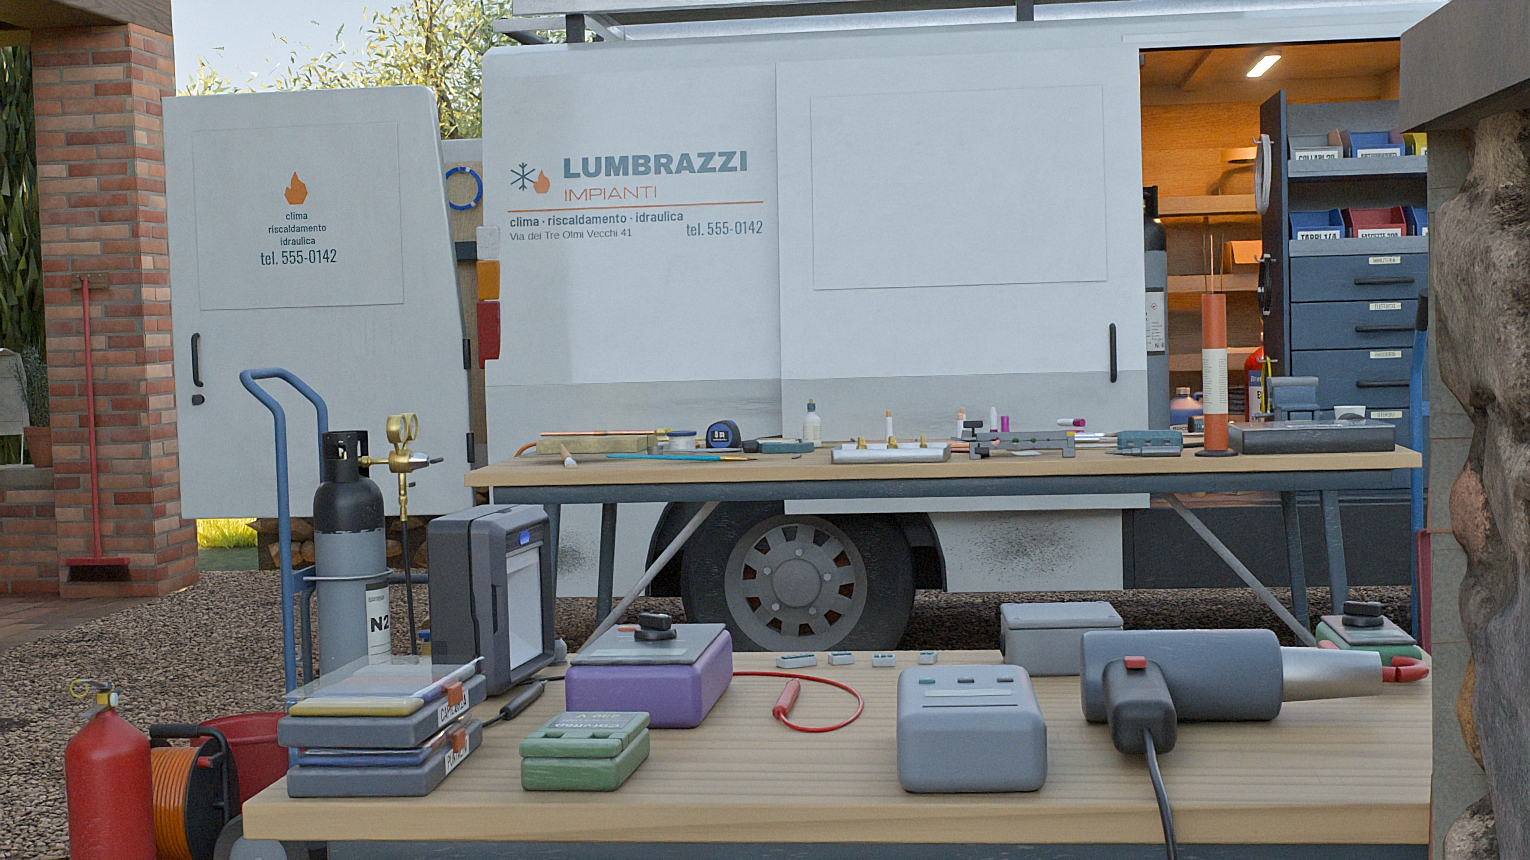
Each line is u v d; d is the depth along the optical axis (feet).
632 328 18.863
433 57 48.952
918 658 5.889
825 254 18.295
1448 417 3.790
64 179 27.513
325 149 19.324
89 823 11.979
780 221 18.374
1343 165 18.590
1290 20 18.223
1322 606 23.684
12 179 42.605
